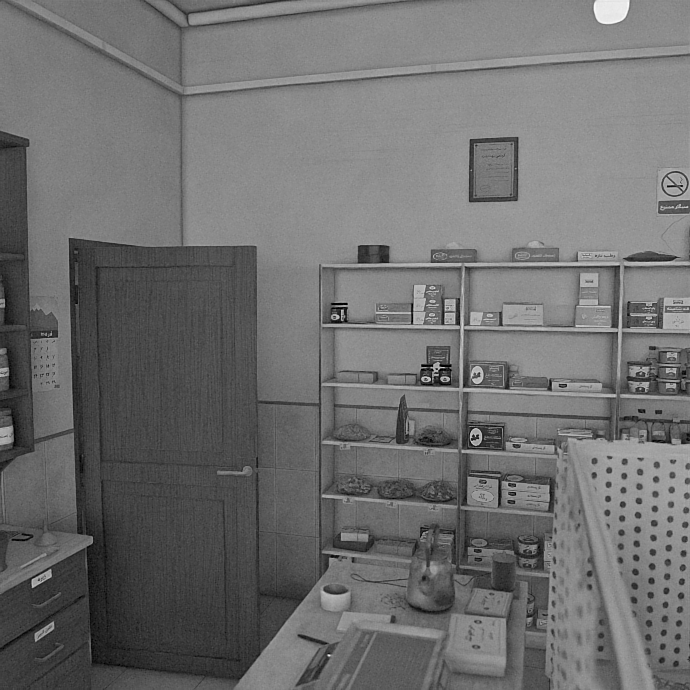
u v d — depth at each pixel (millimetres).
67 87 3055
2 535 2304
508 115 3531
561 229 3499
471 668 1620
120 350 3158
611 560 957
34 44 2840
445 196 3651
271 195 3924
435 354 3655
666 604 1734
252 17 3837
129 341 3148
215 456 3129
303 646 1752
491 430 3471
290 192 3891
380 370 3818
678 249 3351
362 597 2043
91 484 3223
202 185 4041
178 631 3217
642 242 3395
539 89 3479
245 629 3154
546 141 3488
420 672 1411
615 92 3379
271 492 4056
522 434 3627
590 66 3402
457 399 3710
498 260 3598
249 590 3136
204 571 3173
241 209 3982
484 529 3718
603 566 936
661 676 1721
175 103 3974
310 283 3896
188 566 3184
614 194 3416
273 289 3961
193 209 4068
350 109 3761
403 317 3573
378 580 2167
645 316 3254
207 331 3085
